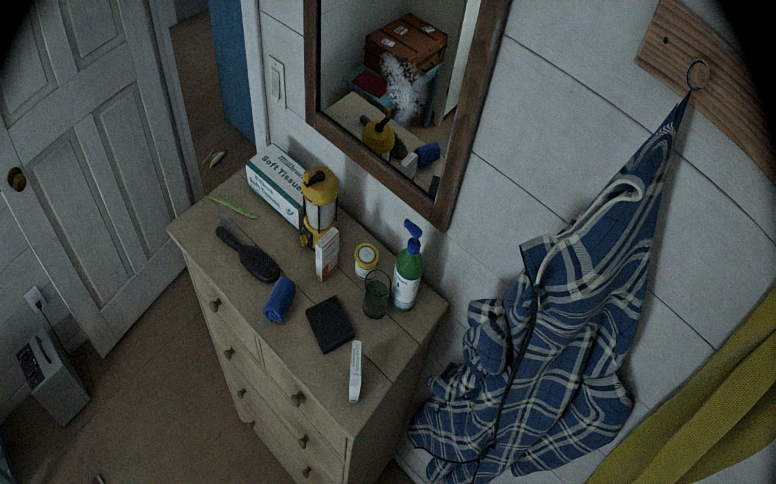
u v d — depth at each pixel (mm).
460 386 980
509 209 809
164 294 2199
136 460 1752
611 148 612
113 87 1453
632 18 499
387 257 1100
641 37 503
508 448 1032
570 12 553
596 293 625
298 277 1029
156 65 1633
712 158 508
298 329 954
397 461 1894
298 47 987
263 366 1127
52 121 1273
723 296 585
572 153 663
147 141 1725
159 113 1712
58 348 1745
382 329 984
